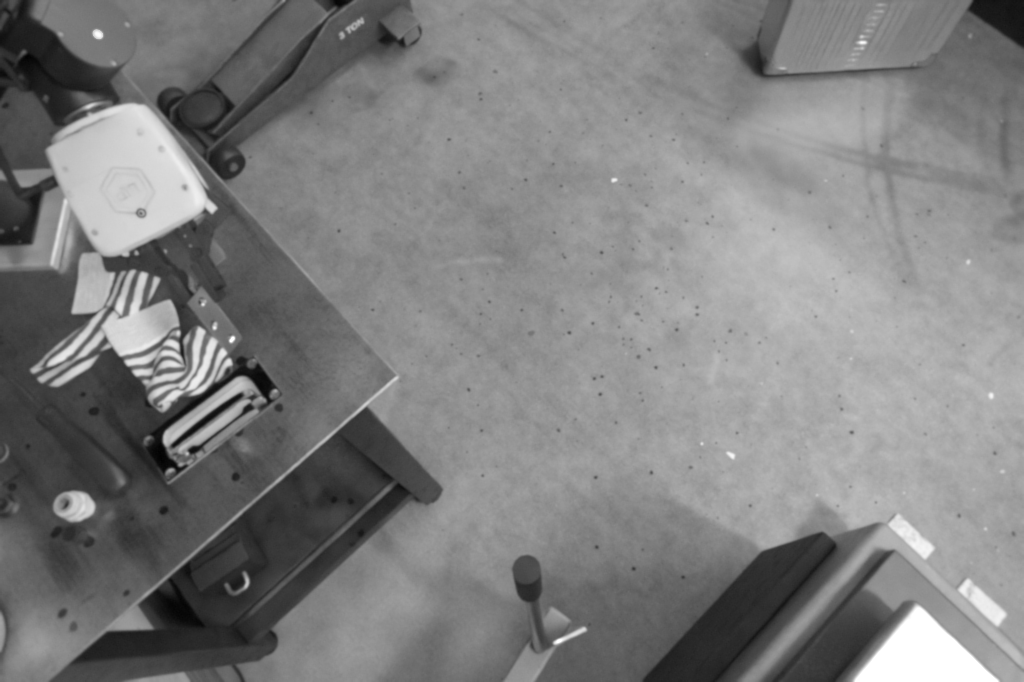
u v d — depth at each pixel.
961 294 1.771
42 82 0.602
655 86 2.002
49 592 0.776
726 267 1.816
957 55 2.003
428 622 1.563
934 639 0.879
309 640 1.559
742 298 1.787
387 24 1.994
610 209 1.880
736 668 1.019
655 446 1.673
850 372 1.716
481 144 1.958
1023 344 1.724
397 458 1.226
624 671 1.519
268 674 1.540
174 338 0.845
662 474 1.651
